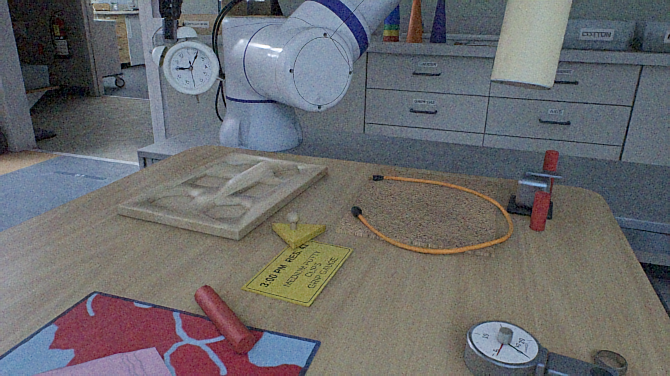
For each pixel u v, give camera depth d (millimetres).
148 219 633
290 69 869
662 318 454
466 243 583
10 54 3344
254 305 461
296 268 525
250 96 1054
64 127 4194
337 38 899
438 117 1977
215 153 928
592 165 1036
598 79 1752
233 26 1014
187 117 2356
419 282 506
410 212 668
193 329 424
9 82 3363
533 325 440
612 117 1779
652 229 765
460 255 563
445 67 1904
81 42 5419
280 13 2440
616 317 454
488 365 365
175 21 797
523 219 663
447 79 1917
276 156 917
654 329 438
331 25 907
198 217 615
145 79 6900
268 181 754
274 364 385
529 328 436
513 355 368
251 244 579
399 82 1980
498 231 625
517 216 672
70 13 5337
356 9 923
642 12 2061
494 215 663
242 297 474
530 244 592
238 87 1056
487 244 571
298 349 402
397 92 1996
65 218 638
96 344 404
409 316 450
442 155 1086
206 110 2309
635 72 1709
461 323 441
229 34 1027
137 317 439
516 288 498
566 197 744
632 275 527
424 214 662
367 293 484
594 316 455
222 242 582
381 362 391
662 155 1769
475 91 1899
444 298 479
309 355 396
